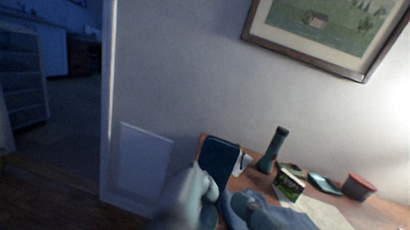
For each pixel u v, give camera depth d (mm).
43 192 921
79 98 2092
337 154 681
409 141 621
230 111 681
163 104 713
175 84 673
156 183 885
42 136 1299
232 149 305
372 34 509
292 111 644
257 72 611
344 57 542
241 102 660
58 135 1367
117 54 663
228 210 347
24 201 850
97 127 1650
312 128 657
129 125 775
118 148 839
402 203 718
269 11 526
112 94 732
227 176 332
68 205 902
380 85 568
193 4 562
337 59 546
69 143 1326
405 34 509
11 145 1071
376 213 568
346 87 586
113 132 807
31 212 817
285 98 630
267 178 543
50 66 2207
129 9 597
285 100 633
